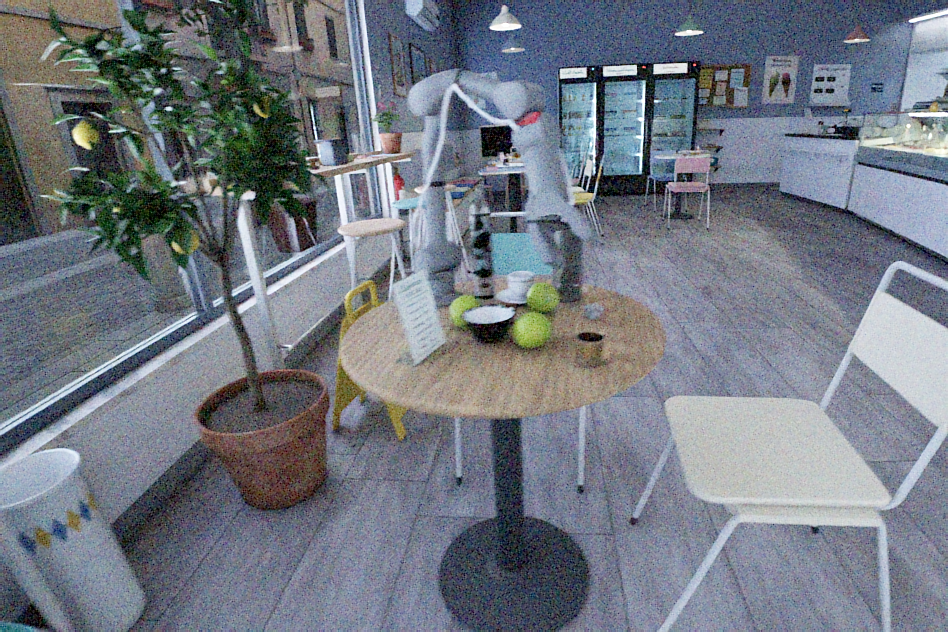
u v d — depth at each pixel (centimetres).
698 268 382.1
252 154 115.3
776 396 201.5
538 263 177.7
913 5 657.5
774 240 456.2
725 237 476.9
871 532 130.6
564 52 769.0
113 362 152.5
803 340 250.0
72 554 101.5
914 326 89.0
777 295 315.4
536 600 117.8
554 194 81.3
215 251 137.5
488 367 82.8
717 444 102.5
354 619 117.6
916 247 410.2
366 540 142.0
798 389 205.4
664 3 726.7
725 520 140.5
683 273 371.8
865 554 123.9
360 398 215.8
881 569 85.6
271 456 143.8
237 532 146.6
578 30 754.5
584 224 79.1
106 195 118.9
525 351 87.8
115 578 111.4
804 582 118.2
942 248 358.1
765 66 743.4
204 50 117.8
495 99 87.2
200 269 192.3
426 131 101.6
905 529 130.0
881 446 165.2
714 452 100.1
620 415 196.5
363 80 379.4
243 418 151.6
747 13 718.7
